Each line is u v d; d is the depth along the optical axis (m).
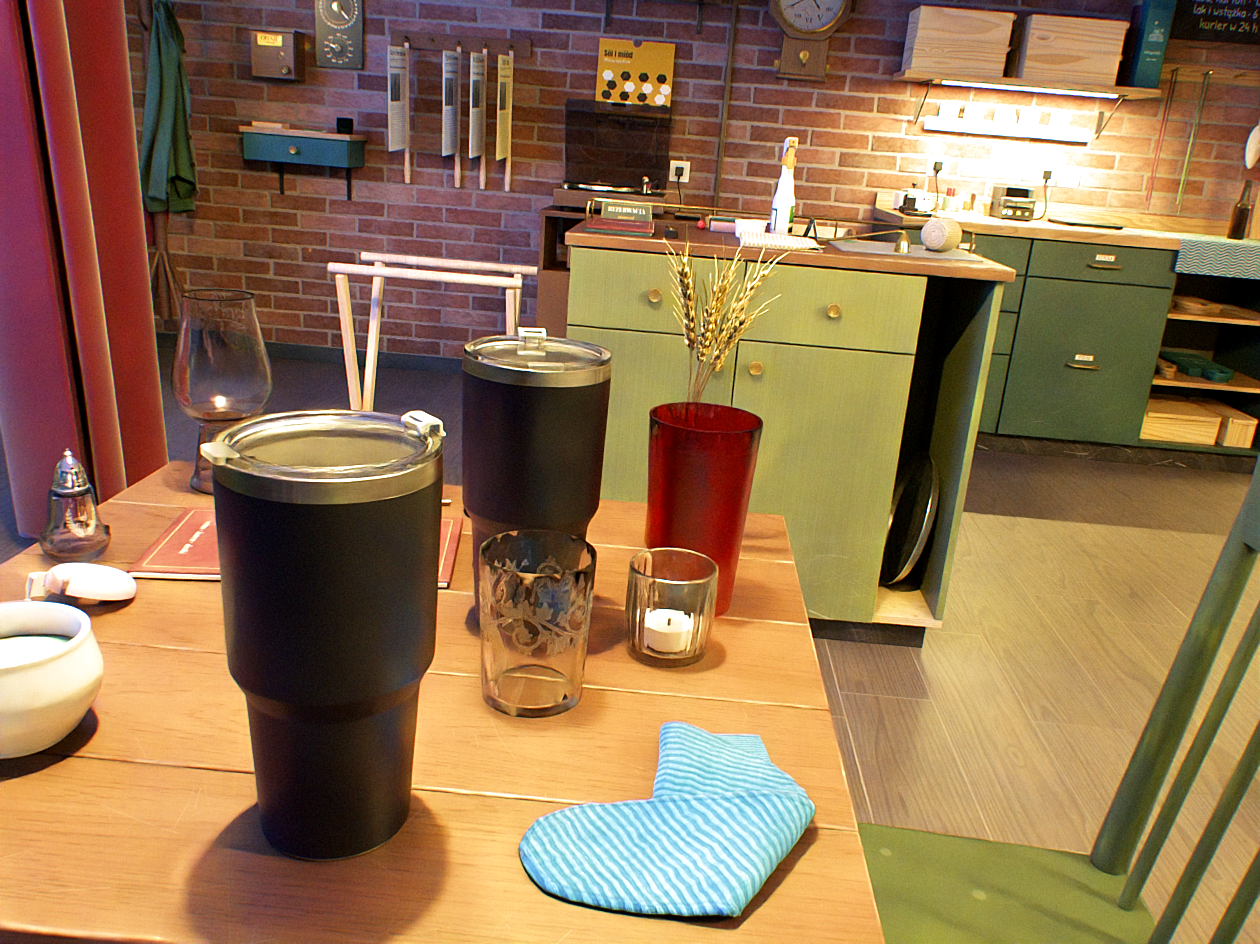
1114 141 4.299
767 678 0.703
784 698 0.679
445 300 4.634
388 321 4.675
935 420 2.498
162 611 0.726
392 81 4.112
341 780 0.480
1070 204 4.386
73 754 0.562
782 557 0.915
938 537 2.377
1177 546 3.252
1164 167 4.322
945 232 2.268
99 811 0.518
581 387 0.663
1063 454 4.163
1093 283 3.886
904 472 2.625
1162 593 2.868
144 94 4.425
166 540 0.827
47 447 2.412
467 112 4.385
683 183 4.433
